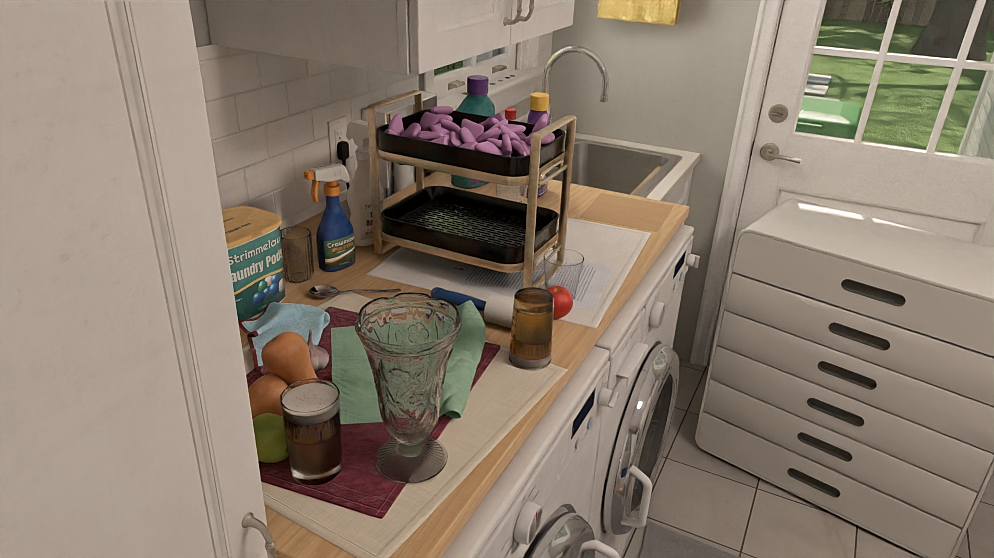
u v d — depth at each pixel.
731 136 2.727
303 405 0.935
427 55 1.244
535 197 1.371
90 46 0.537
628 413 1.663
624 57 2.784
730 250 2.905
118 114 0.569
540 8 1.614
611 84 2.848
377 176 1.525
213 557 0.798
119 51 0.555
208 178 0.653
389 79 1.950
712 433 2.591
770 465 2.483
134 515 0.682
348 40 1.267
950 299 1.956
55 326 0.564
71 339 0.579
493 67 2.556
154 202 0.614
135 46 0.560
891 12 2.365
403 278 1.522
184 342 0.679
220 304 0.703
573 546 1.262
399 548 0.893
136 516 0.685
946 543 2.190
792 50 2.526
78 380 0.594
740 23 2.561
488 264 1.453
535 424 1.152
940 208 2.523
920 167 2.499
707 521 2.358
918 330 2.033
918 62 2.388
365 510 0.939
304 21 1.292
